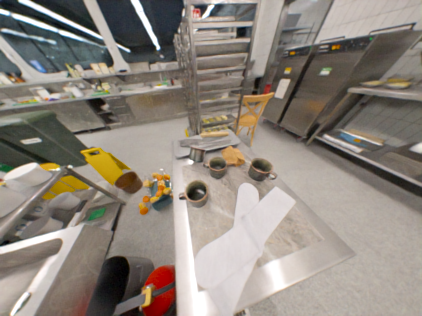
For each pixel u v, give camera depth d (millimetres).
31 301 240
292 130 1909
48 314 244
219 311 206
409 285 699
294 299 692
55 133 1531
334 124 1769
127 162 1900
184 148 629
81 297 308
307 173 1424
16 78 2309
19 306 310
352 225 962
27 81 2438
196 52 809
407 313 626
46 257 391
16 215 525
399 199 1095
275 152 1794
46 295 248
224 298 209
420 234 881
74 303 291
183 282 238
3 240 646
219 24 726
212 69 891
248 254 255
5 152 1420
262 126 2533
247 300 213
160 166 1753
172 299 413
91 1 1987
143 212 1147
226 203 362
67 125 2730
